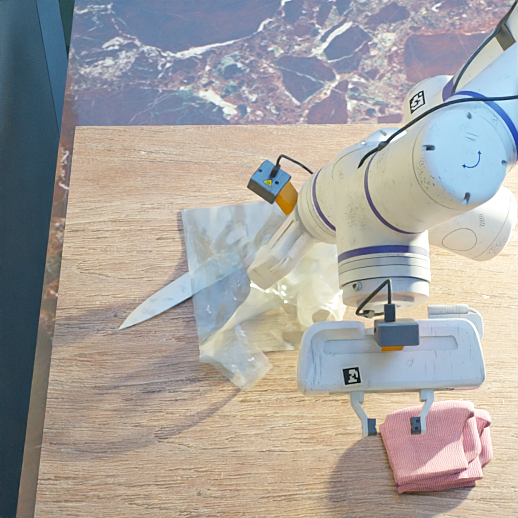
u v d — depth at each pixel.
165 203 2.065
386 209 1.473
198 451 1.806
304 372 1.504
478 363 1.513
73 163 2.114
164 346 1.907
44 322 1.934
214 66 2.242
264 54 2.259
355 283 1.509
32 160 2.776
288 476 1.783
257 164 2.111
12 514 2.520
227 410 1.844
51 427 1.830
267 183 1.841
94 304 1.952
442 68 2.237
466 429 1.790
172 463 1.796
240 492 1.770
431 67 2.238
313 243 1.835
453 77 1.806
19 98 2.637
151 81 2.222
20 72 2.652
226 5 2.331
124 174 2.100
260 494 1.768
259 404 1.850
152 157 2.121
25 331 2.672
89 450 1.808
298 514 1.750
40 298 2.856
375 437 1.818
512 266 1.989
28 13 2.755
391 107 2.184
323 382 1.504
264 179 1.843
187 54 2.260
